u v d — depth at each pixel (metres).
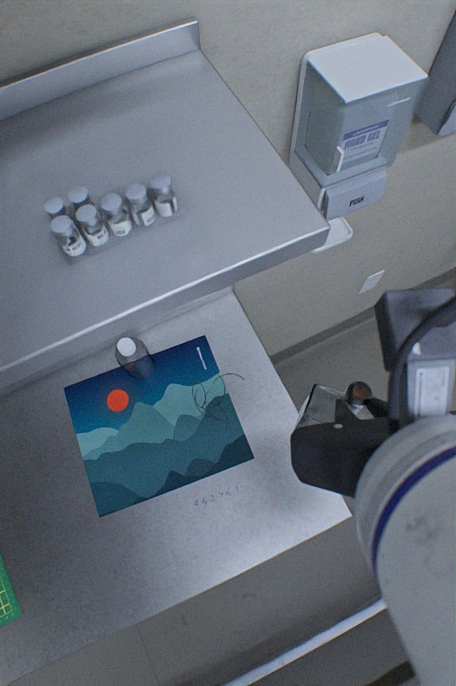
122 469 0.801
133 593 0.721
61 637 0.696
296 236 0.320
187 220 0.327
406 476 0.171
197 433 0.822
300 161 0.616
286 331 1.465
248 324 0.900
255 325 1.269
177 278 0.309
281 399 0.842
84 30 0.352
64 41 0.352
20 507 0.778
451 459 0.160
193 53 0.403
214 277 0.312
